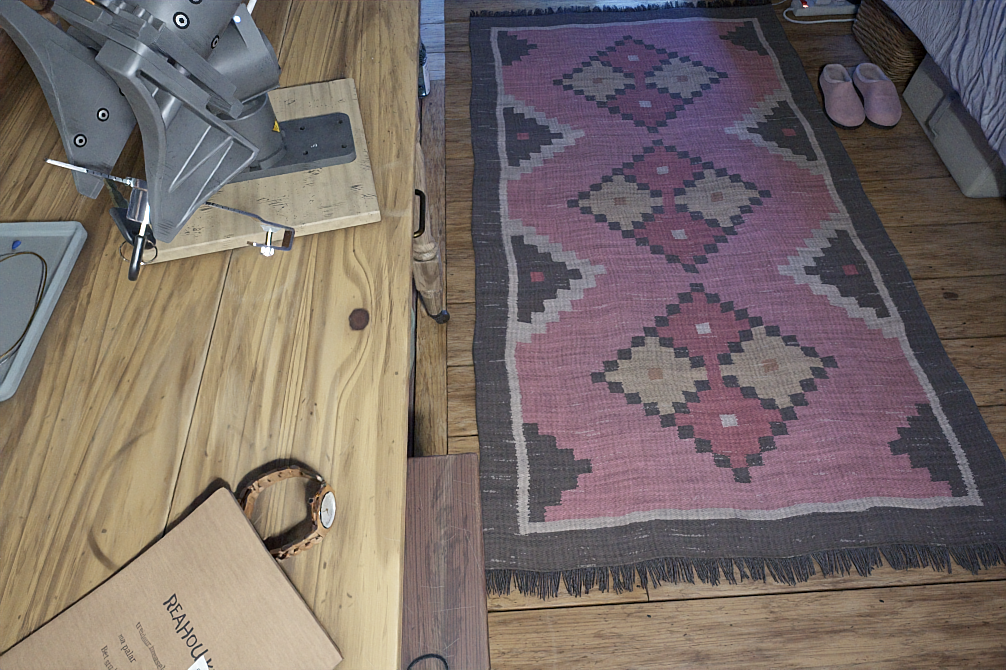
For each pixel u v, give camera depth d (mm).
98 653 410
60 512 467
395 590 434
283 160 641
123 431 503
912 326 1418
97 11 298
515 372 1364
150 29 303
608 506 1199
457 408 1326
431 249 1213
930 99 1760
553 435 1281
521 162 1735
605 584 1121
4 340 553
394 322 558
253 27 535
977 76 1429
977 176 1605
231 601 418
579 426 1291
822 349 1388
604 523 1181
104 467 486
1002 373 1357
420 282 1278
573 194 1664
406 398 521
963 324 1429
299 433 500
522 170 1717
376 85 750
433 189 1691
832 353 1382
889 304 1453
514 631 1087
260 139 614
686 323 1429
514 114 1850
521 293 1483
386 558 446
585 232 1588
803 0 2121
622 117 1836
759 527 1173
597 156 1742
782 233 1579
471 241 1586
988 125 1420
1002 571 1132
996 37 1363
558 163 1731
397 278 586
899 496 1202
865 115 1820
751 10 2141
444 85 1950
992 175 1584
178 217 382
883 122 1781
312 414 509
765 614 1097
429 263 1231
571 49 2025
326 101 710
